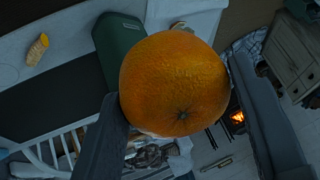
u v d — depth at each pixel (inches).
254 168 152.44
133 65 3.99
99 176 3.48
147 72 3.75
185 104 3.94
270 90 3.11
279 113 2.76
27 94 17.80
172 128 4.41
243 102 3.22
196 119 4.36
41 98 19.30
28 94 17.88
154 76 3.71
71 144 116.93
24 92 17.38
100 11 13.91
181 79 3.67
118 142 4.40
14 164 71.18
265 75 122.16
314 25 74.41
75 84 19.85
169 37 4.07
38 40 12.96
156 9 15.78
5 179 67.72
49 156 97.10
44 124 23.85
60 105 21.86
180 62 3.68
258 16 77.97
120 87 4.28
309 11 72.22
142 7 15.17
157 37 4.13
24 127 22.43
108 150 3.98
